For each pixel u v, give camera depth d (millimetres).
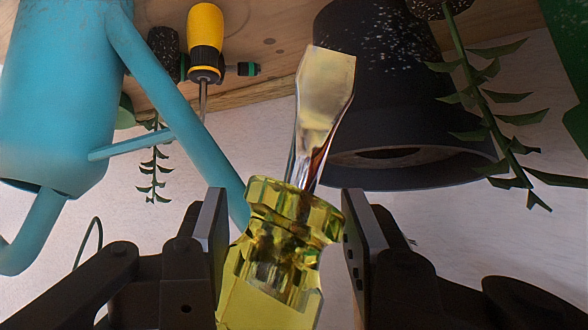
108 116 286
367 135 205
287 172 119
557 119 223
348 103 119
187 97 500
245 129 461
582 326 53
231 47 374
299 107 127
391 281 67
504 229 223
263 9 314
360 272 84
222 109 483
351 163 279
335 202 332
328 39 272
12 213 890
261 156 425
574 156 212
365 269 80
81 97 277
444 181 233
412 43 224
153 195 312
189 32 319
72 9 310
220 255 111
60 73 285
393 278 67
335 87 124
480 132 146
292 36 334
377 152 257
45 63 293
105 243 584
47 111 272
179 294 74
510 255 216
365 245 81
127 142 238
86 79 284
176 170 529
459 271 232
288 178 117
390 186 266
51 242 708
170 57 352
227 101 462
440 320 51
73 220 681
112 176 643
